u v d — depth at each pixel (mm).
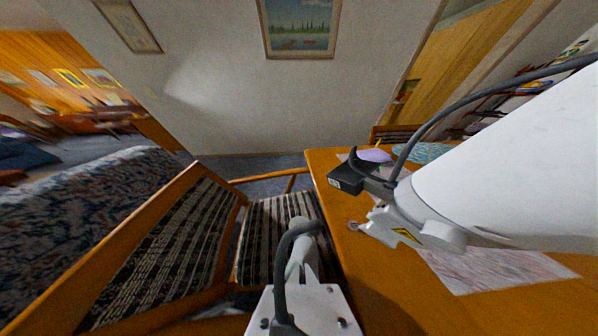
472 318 197
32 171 1706
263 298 94
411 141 107
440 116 90
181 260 300
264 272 426
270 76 1174
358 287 231
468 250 279
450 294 221
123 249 239
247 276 420
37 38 2083
